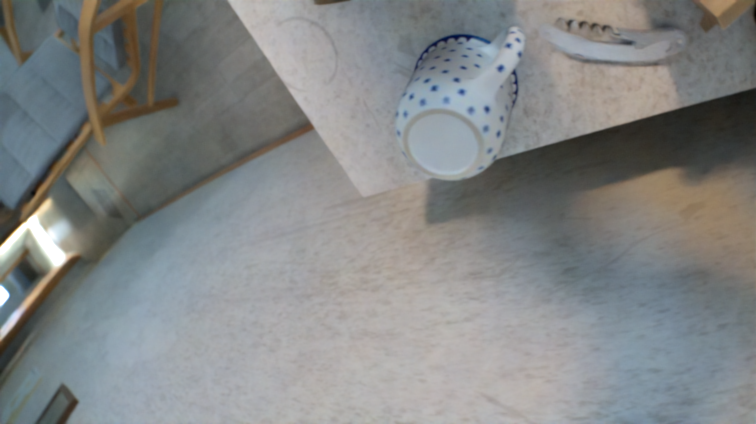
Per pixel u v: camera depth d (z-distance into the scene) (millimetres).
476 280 444
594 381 271
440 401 339
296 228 843
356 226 704
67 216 3517
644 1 218
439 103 227
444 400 338
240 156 1879
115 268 1813
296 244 779
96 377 812
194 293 876
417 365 390
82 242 3858
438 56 262
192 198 1933
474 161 242
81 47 927
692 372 222
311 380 449
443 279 476
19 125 1084
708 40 212
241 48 1459
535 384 301
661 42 225
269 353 536
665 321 270
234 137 1806
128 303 1149
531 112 310
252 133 1751
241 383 510
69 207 3309
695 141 396
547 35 257
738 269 253
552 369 303
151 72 1390
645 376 246
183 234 1419
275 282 700
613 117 285
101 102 1275
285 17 321
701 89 238
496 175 593
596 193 440
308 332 531
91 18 848
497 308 394
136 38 1194
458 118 226
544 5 249
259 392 476
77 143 1212
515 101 304
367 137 382
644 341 270
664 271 306
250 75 1536
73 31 1201
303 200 957
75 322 1468
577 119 298
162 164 2161
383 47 315
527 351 333
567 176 496
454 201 600
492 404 308
